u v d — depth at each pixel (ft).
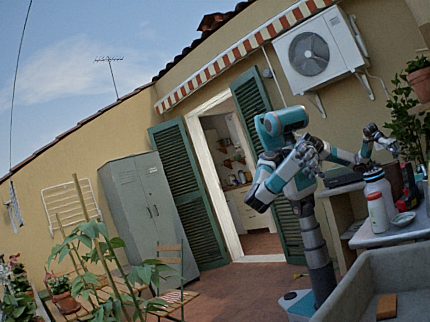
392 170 3.267
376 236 2.728
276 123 4.704
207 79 10.494
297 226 9.394
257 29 8.467
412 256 2.139
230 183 18.561
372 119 7.256
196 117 13.227
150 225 10.683
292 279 8.646
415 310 1.851
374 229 2.822
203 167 12.914
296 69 8.360
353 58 6.432
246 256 12.852
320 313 1.849
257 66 9.637
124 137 12.400
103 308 1.861
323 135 8.507
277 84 8.655
